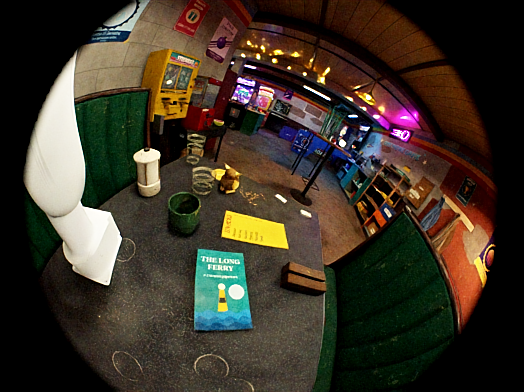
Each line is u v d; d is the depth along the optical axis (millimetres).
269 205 570
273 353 187
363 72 1437
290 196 2294
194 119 1238
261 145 3990
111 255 184
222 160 2362
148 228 295
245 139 3898
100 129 319
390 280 417
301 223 561
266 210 539
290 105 6209
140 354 88
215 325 192
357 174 3409
